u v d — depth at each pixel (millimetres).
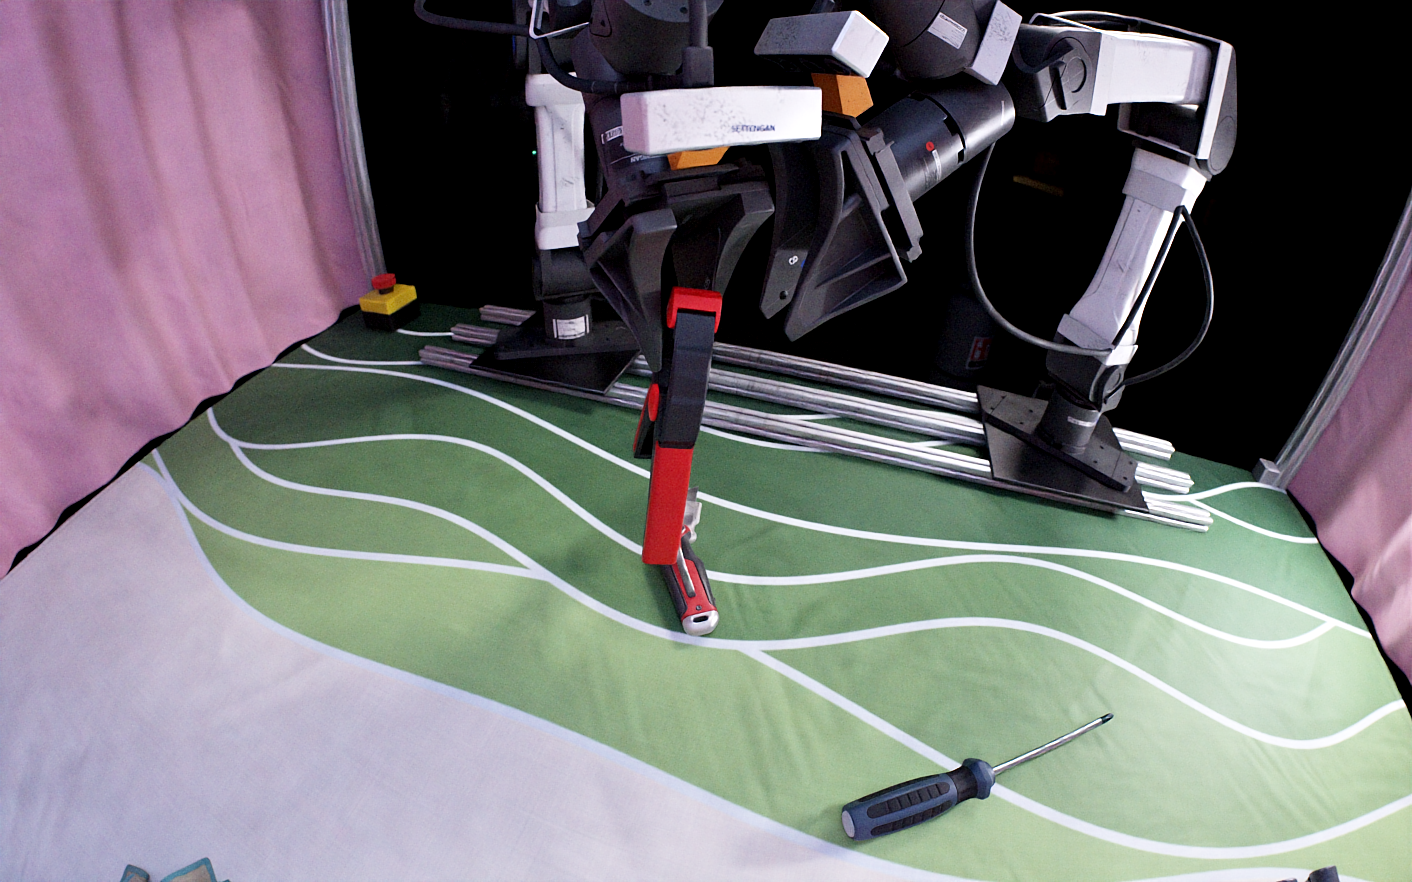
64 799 206
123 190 432
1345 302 5808
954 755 338
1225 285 5083
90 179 377
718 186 267
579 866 273
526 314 809
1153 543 507
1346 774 264
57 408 396
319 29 605
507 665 382
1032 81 272
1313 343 3957
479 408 643
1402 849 195
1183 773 303
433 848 267
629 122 209
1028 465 567
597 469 568
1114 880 251
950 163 299
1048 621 431
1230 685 359
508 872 263
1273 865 227
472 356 703
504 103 3963
